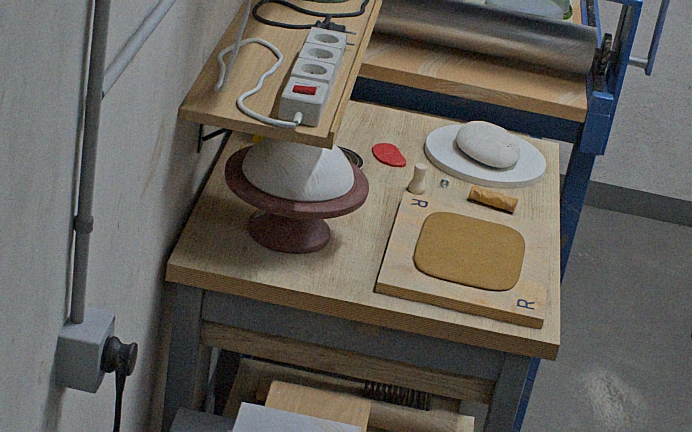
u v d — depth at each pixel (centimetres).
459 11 267.0
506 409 209.8
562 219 274.4
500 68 270.6
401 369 212.3
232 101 196.8
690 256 399.1
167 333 224.0
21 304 129.6
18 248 124.7
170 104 185.8
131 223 175.8
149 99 171.0
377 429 275.0
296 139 192.2
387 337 207.7
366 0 240.0
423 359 208.6
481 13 267.1
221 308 209.3
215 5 205.0
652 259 393.8
